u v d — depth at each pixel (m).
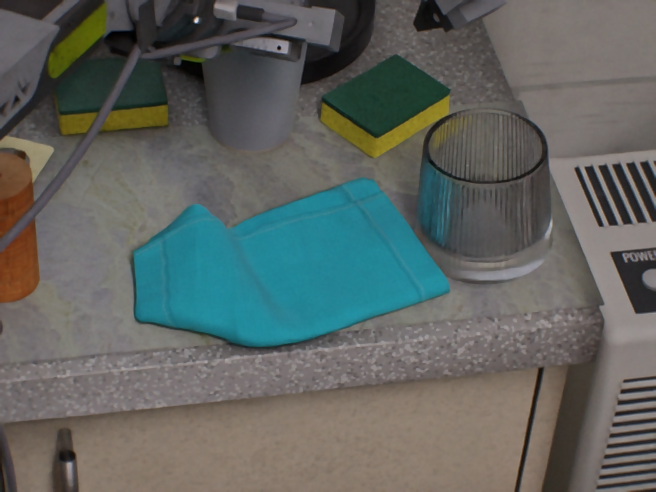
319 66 1.303
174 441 1.212
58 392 1.097
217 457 1.233
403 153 1.256
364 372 1.138
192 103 1.288
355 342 1.121
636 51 1.802
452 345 1.135
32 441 1.185
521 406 1.256
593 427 1.688
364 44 1.338
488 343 1.140
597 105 1.845
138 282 1.131
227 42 0.956
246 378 1.121
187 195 1.212
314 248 1.160
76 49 0.808
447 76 1.327
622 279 1.652
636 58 1.809
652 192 1.742
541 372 1.237
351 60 1.328
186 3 0.933
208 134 1.260
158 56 0.936
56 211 1.193
